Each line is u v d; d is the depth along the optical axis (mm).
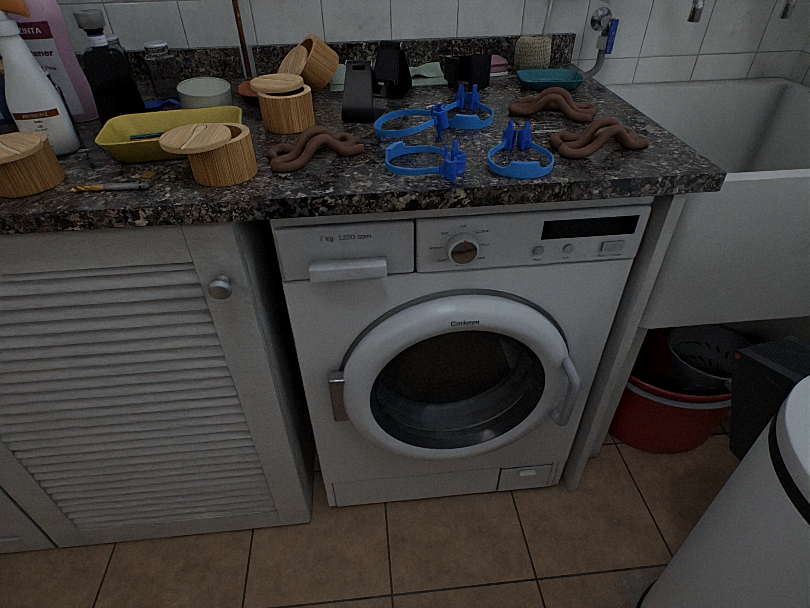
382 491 1235
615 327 981
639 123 861
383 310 868
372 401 965
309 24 1099
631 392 1289
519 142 779
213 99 841
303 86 861
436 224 766
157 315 802
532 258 824
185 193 682
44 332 795
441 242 787
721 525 747
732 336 1342
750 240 902
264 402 943
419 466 1178
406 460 1158
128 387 894
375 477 1189
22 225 654
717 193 831
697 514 1247
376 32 1122
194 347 853
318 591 1122
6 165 652
